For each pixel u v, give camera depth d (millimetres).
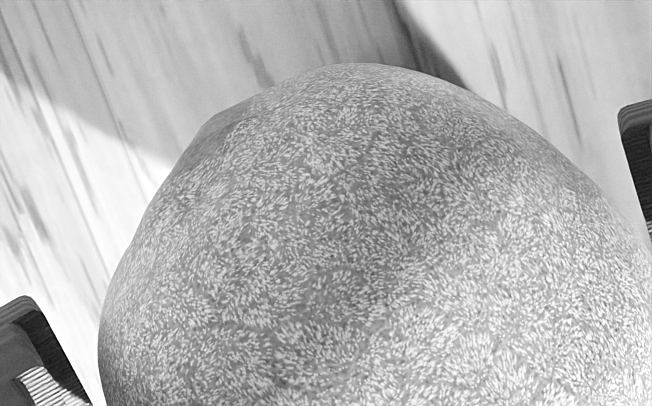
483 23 151
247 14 158
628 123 132
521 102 154
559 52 151
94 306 182
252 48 160
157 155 169
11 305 143
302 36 157
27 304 141
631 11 147
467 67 154
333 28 156
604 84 151
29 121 172
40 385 131
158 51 163
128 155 170
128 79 166
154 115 167
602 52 149
